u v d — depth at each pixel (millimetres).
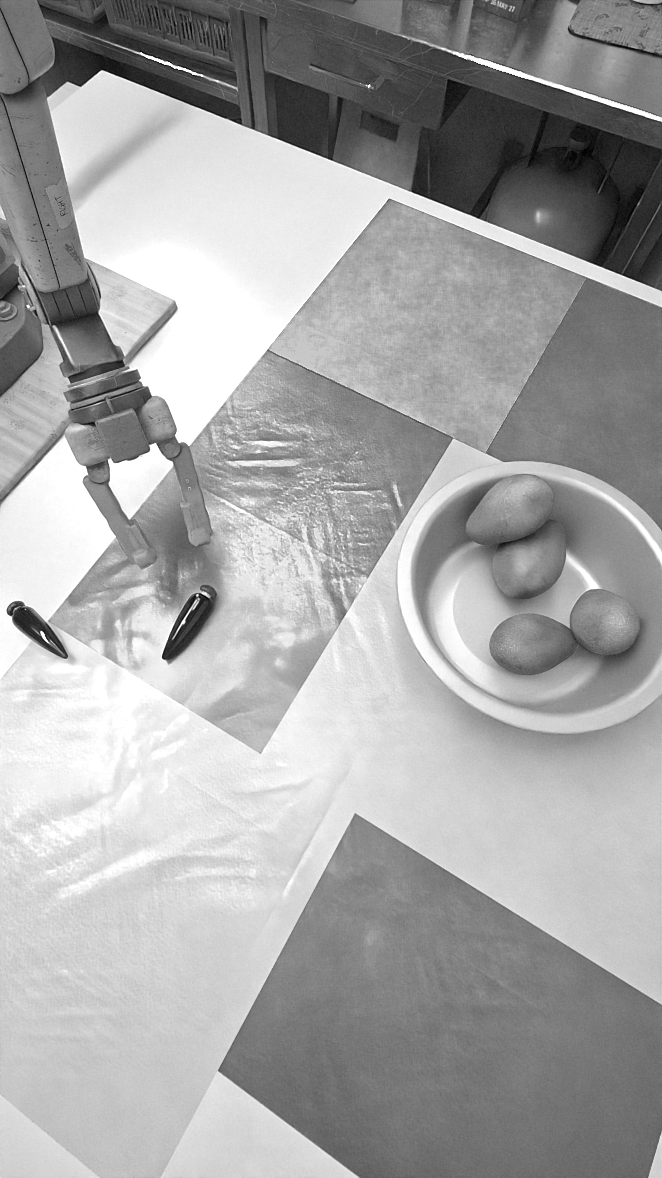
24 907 489
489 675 560
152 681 560
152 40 1343
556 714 470
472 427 671
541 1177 427
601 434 669
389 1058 453
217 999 466
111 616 584
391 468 650
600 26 995
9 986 468
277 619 584
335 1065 451
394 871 501
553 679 560
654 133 928
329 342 716
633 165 1450
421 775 530
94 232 785
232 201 809
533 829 514
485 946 481
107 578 599
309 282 754
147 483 642
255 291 748
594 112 944
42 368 682
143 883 496
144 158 841
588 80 945
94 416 457
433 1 1025
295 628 581
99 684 559
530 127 1492
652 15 1009
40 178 331
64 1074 448
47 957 476
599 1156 432
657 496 639
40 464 650
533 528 525
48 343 696
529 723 466
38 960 475
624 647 509
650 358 710
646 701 473
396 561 608
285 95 1737
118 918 487
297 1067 450
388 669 566
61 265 392
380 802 521
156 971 473
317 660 569
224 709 551
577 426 673
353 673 564
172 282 752
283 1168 428
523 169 1358
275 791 524
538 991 469
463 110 1536
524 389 692
